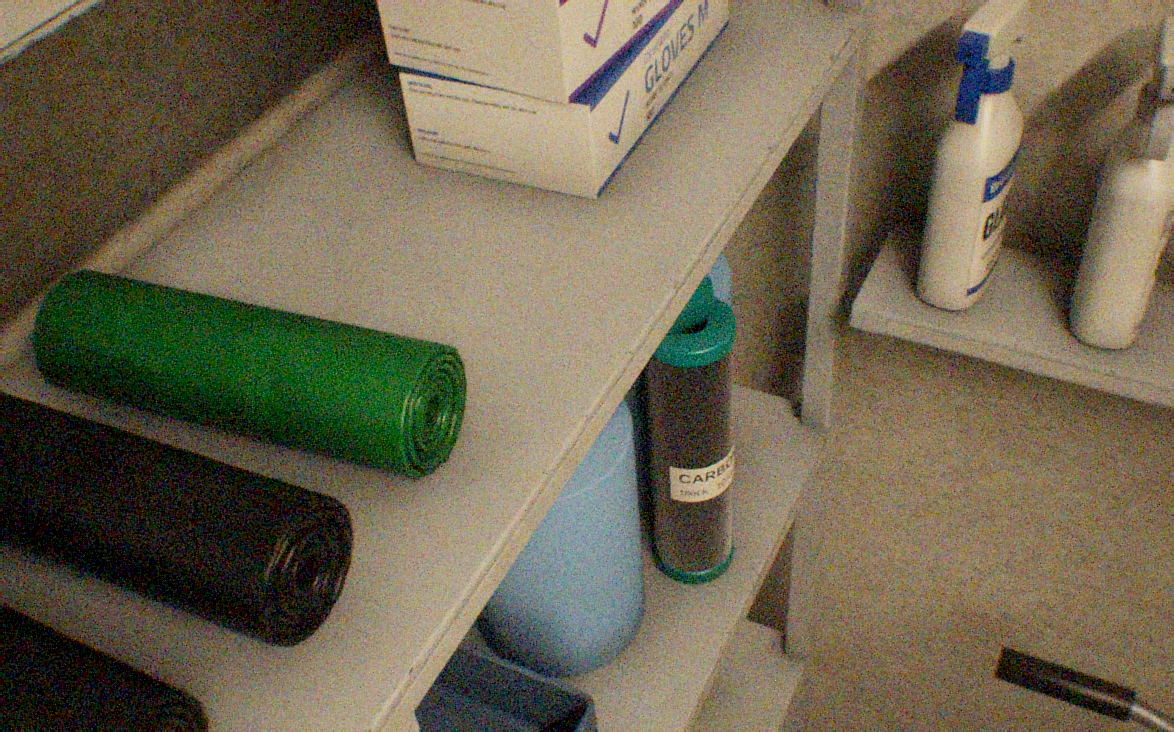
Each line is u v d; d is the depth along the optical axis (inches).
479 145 26.28
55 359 20.92
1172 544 42.99
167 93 25.30
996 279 36.35
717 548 36.79
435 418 20.08
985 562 48.09
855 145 34.47
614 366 22.05
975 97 30.33
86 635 18.45
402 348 19.27
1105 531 44.08
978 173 32.02
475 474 20.34
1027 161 36.06
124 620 18.61
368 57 31.26
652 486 36.05
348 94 30.05
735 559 38.17
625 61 25.52
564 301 23.51
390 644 17.95
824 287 37.80
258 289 24.50
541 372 22.07
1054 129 35.00
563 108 24.62
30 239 23.09
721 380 32.15
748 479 40.58
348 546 18.25
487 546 19.19
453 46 24.85
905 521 48.70
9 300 23.02
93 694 14.93
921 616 52.10
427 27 24.88
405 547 19.29
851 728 60.28
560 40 23.34
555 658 34.77
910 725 57.76
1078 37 32.94
